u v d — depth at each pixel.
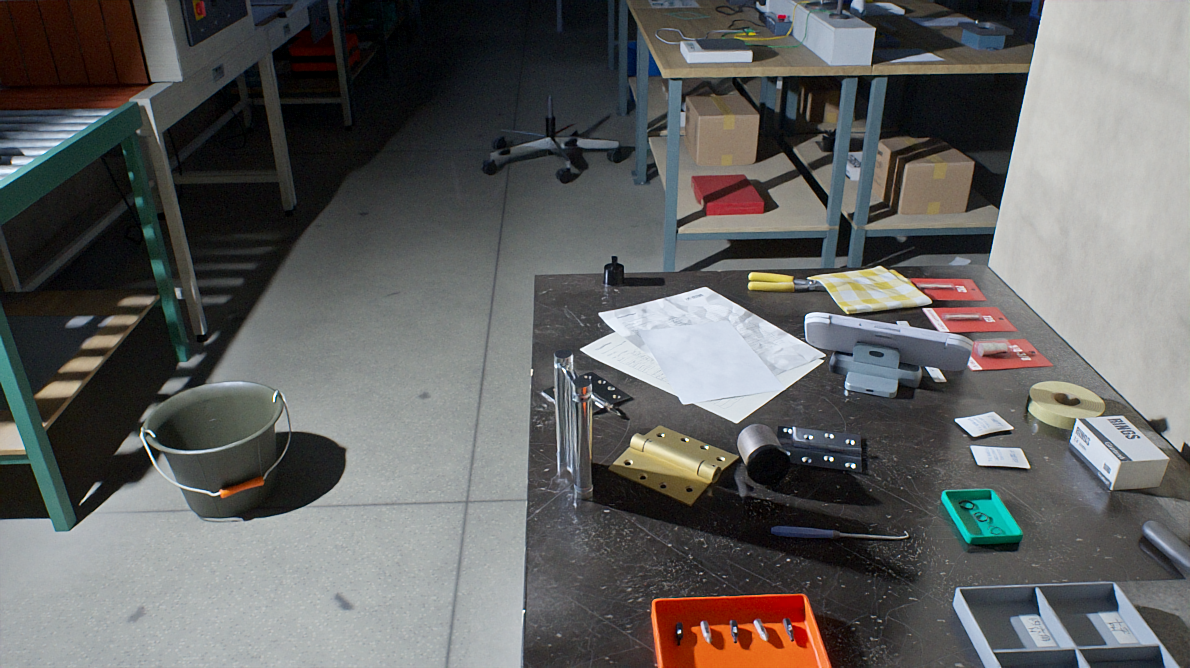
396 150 4.937
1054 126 1.385
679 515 1.017
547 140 4.675
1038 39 1.424
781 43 3.383
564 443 1.073
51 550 2.150
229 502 2.223
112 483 2.375
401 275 3.509
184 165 4.732
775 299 1.494
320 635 1.915
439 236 3.854
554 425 1.176
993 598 0.891
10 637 1.913
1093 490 1.051
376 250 3.726
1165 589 0.911
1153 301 1.163
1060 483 1.063
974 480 1.069
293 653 1.872
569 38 7.724
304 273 3.531
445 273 3.522
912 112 4.330
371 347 3.009
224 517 2.247
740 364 1.306
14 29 2.893
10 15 2.874
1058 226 1.382
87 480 2.387
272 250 3.733
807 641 0.852
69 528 2.206
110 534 2.199
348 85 5.246
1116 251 1.239
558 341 1.373
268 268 3.575
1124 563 0.944
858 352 1.236
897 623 0.875
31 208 3.366
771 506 1.030
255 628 1.933
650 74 5.655
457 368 2.885
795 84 4.237
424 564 2.102
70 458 2.473
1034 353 1.332
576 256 3.659
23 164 2.205
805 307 1.468
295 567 2.096
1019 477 1.073
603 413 1.200
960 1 8.917
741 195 3.491
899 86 6.153
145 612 1.974
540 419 1.188
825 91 4.499
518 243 3.781
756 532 0.991
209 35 3.020
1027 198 1.471
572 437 1.037
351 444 2.524
